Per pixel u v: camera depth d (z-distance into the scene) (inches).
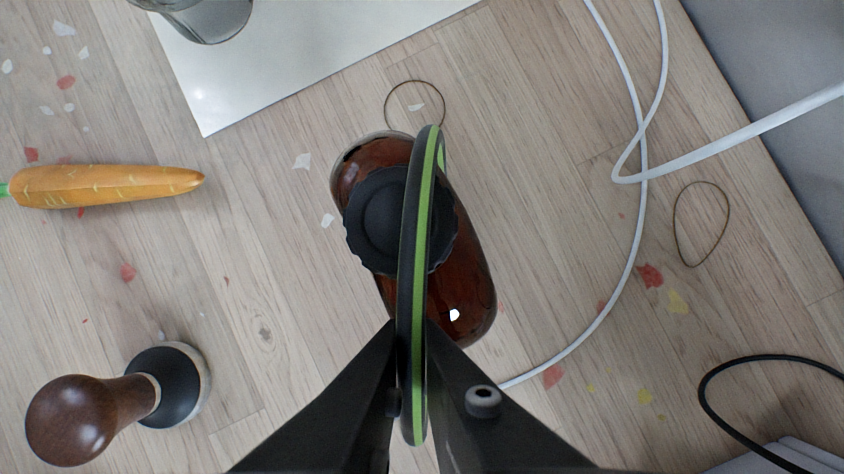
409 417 4.86
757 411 12.64
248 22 14.38
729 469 12.13
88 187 12.91
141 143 14.29
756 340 12.80
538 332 13.14
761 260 12.98
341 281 13.58
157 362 12.68
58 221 14.22
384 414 3.94
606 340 13.02
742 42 12.62
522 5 14.01
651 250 13.17
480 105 13.81
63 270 14.07
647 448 12.71
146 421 12.76
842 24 10.03
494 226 13.47
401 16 14.13
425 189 4.63
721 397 12.72
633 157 13.42
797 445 11.90
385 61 14.09
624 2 13.84
